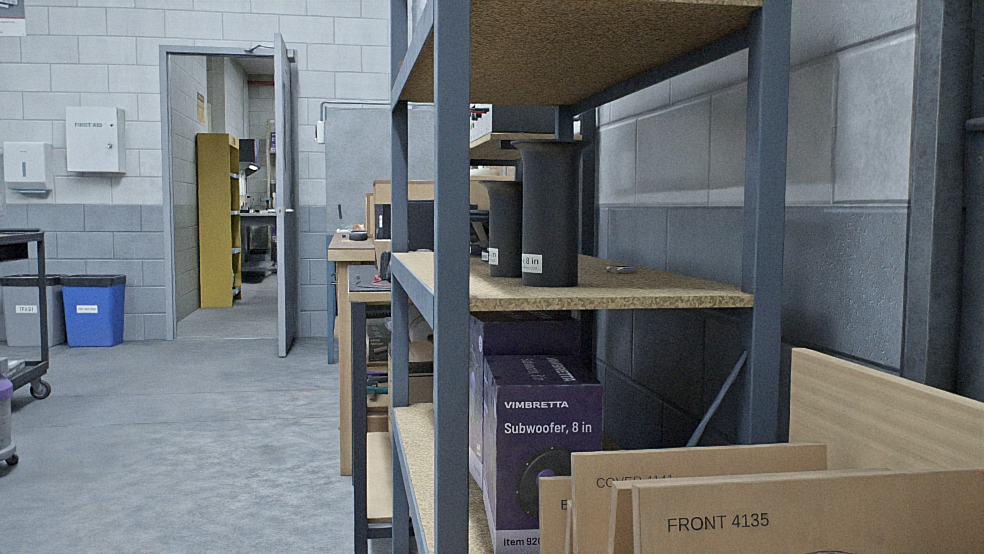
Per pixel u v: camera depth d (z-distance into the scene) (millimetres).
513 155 2873
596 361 2292
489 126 2264
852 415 933
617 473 884
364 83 6581
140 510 2862
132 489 3073
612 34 1262
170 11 6299
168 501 2950
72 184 6329
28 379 4279
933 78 975
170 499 2971
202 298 8527
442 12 1012
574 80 1719
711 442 1571
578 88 1833
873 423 896
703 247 1599
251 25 6405
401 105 2055
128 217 6370
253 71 12767
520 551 1212
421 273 1435
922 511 695
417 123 5506
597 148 2267
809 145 1230
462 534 1070
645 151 1904
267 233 13232
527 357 1416
